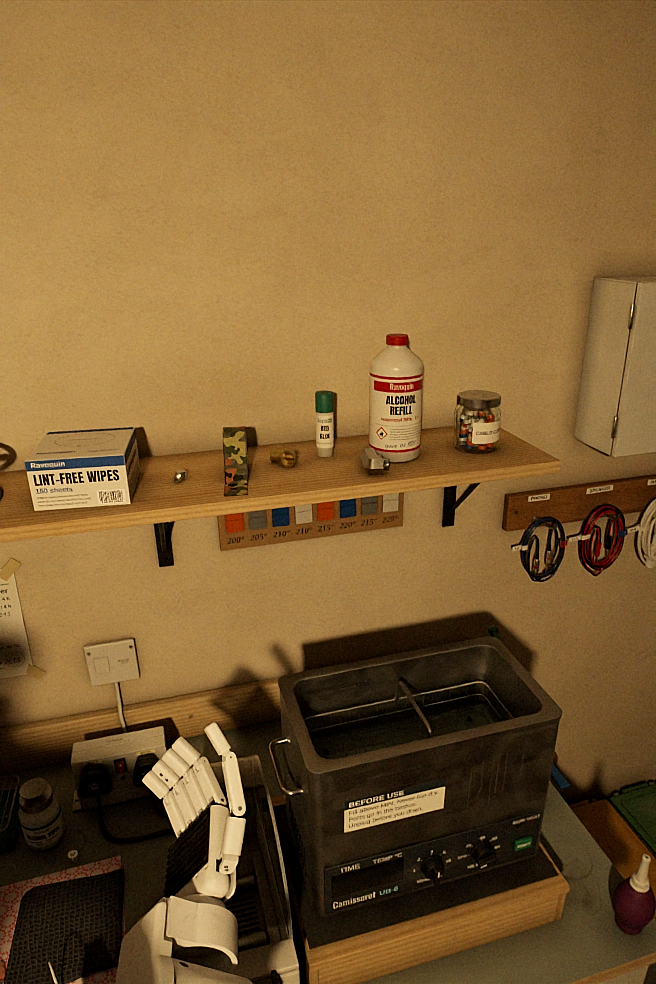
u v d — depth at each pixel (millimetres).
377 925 837
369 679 920
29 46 818
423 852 834
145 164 904
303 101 928
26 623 1106
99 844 1041
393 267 1053
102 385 998
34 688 1156
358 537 1222
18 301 924
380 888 838
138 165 902
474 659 961
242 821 588
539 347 1178
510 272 1110
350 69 929
